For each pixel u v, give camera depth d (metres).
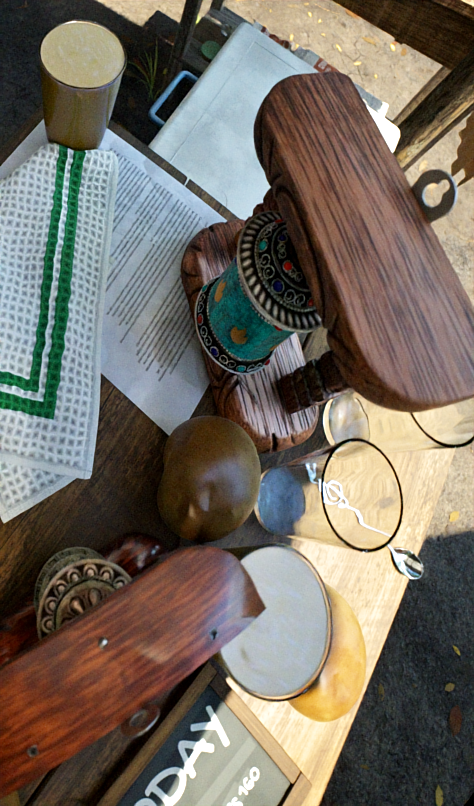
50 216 0.438
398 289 0.216
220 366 0.384
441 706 0.963
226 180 0.711
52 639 0.207
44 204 0.443
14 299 0.415
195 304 0.379
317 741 0.299
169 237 0.453
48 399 0.396
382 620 0.323
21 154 0.496
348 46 1.742
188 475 0.316
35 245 0.432
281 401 0.364
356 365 0.210
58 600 0.249
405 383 0.199
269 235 0.284
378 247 0.225
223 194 0.703
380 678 0.994
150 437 0.392
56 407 0.393
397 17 0.909
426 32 0.887
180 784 0.292
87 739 0.189
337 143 0.249
